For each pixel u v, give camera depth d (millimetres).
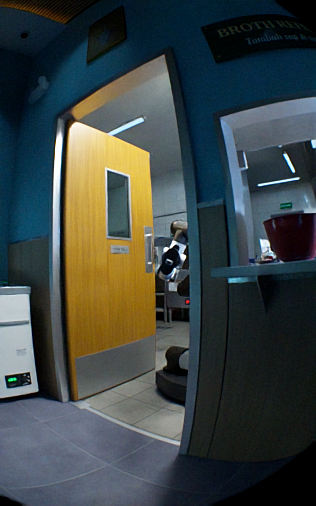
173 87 1129
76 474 760
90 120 3247
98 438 1147
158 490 604
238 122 1002
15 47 2305
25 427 1183
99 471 804
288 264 632
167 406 1533
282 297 765
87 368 1756
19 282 2095
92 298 1872
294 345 699
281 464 423
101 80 1563
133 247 2242
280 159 4212
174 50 1149
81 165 1915
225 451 767
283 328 744
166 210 5307
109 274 2015
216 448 806
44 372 1794
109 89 1529
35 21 1912
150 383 1985
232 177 962
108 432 1221
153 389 1856
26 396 1650
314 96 649
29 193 2099
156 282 5366
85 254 1868
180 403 1556
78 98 1685
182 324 4320
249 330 839
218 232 967
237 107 921
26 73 2523
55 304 1706
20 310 1680
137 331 2181
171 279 1575
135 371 2114
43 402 1586
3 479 549
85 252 1870
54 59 2138
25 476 652
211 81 1006
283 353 724
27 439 1044
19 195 2241
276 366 733
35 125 2173
